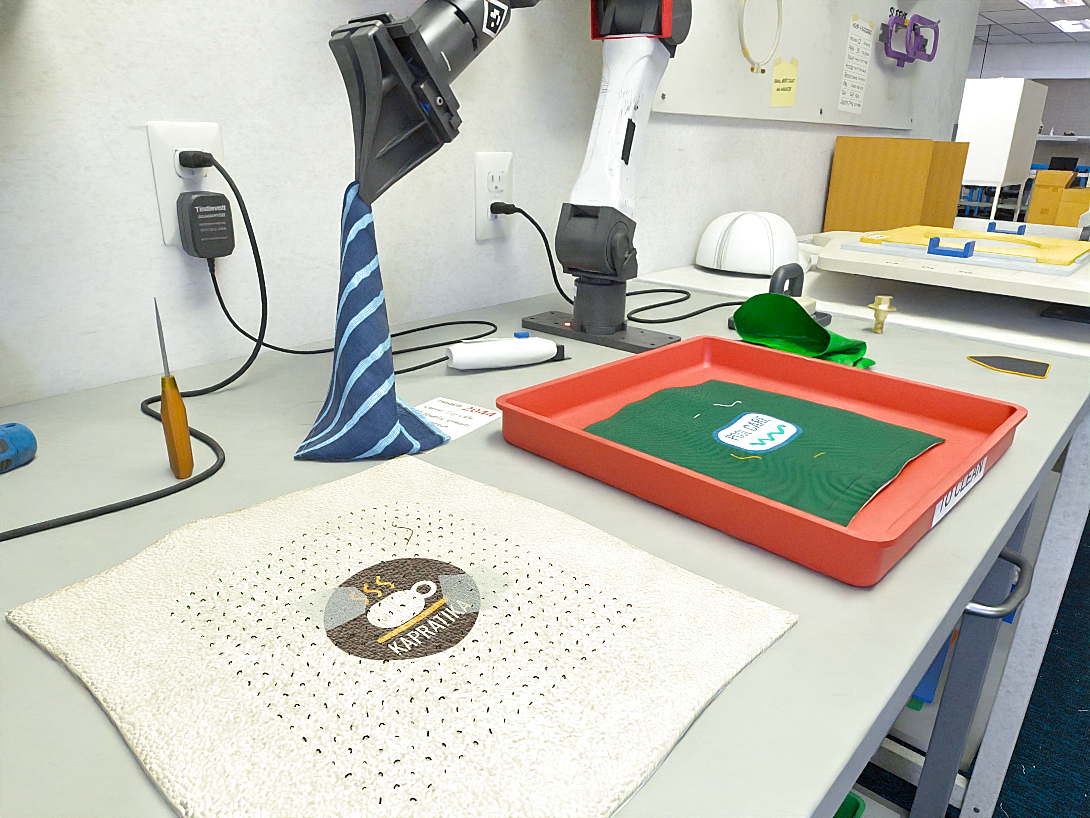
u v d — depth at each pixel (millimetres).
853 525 470
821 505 488
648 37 806
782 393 711
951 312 1084
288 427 613
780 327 861
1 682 325
